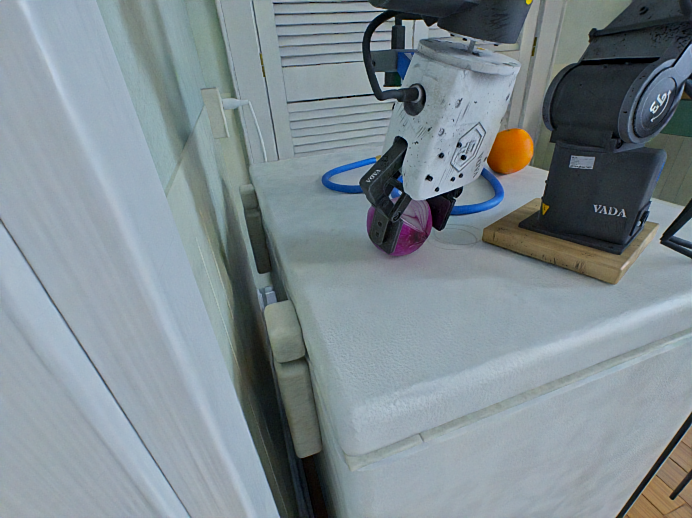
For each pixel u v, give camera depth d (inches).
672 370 13.22
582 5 56.34
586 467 15.34
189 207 9.47
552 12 54.42
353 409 8.24
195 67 30.76
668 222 15.59
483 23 8.23
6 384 2.47
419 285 12.50
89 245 2.44
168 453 3.64
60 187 2.22
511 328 10.23
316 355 10.09
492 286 12.16
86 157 2.22
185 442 3.65
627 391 12.68
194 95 22.04
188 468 3.85
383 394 8.51
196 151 14.52
